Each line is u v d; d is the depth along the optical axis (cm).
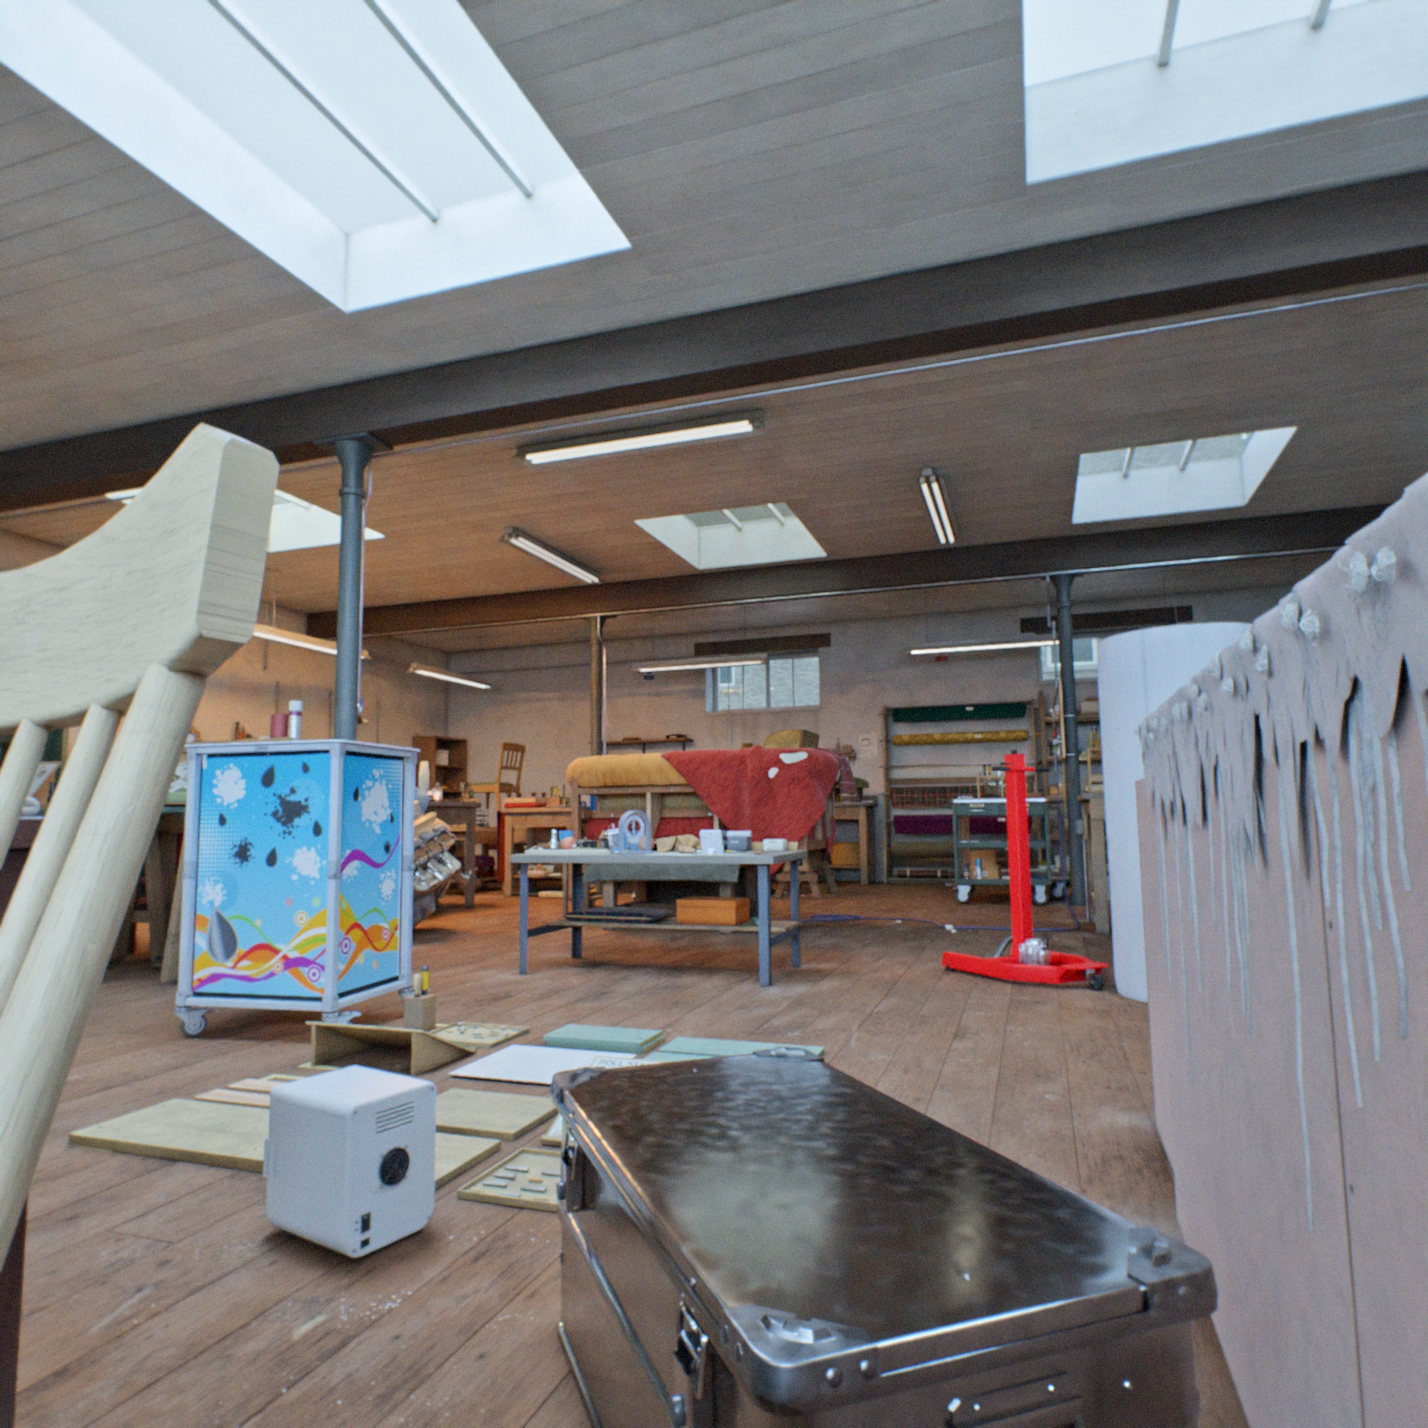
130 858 31.6
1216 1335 130.4
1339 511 709.6
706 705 1142.0
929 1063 275.5
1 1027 29.2
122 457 538.9
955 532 734.8
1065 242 374.9
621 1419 101.4
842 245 376.6
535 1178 186.9
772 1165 100.8
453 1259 155.6
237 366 471.6
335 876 310.2
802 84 293.8
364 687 1109.9
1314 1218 75.0
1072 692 766.0
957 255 384.3
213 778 328.3
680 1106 121.9
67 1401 118.4
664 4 264.3
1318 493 676.2
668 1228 85.7
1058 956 429.9
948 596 981.3
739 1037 311.0
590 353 442.6
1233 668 87.5
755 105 302.3
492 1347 129.5
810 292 408.9
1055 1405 70.6
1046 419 544.7
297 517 787.4
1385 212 338.5
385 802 345.5
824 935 577.3
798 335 408.8
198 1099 242.8
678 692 1155.2
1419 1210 53.3
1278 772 78.6
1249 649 78.8
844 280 401.3
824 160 327.8
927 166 331.5
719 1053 283.3
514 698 1230.9
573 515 706.8
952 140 318.9
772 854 415.7
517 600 940.3
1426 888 50.2
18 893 35.8
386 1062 283.6
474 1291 144.9
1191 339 454.6
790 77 290.9
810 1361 64.1
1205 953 119.6
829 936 571.8
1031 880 751.6
